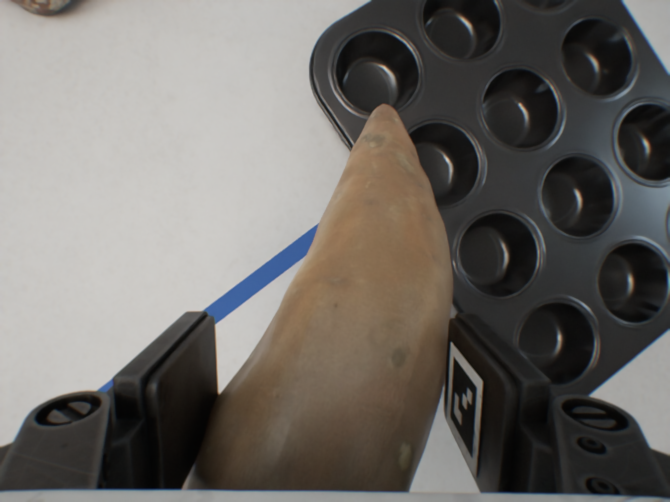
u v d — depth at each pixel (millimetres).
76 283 296
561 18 317
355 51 314
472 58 307
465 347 95
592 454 55
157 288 303
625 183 317
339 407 89
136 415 71
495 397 77
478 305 299
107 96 304
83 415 65
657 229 319
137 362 76
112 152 303
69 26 303
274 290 312
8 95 296
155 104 308
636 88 322
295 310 104
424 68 302
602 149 316
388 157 143
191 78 312
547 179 341
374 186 131
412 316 101
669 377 347
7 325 290
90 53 304
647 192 319
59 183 298
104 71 305
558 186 342
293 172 318
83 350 295
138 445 70
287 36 322
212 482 86
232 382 110
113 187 302
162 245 304
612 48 335
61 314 294
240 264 310
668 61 360
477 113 305
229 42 316
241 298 309
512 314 302
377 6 300
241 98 316
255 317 310
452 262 299
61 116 300
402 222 121
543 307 331
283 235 315
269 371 96
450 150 327
